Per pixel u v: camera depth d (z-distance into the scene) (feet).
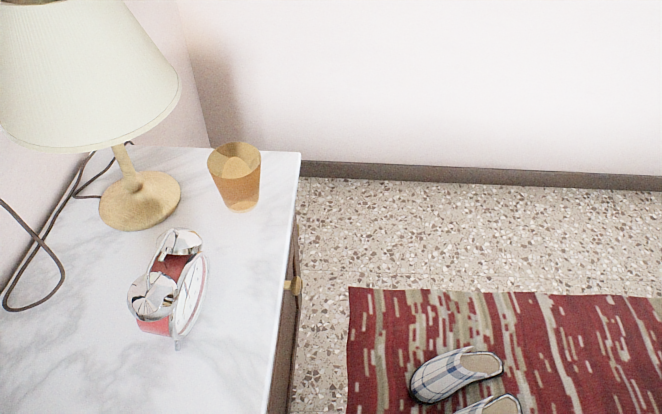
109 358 1.842
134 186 2.267
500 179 5.547
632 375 4.050
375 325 4.246
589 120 4.938
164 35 3.792
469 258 4.846
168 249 1.714
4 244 2.103
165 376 1.805
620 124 4.974
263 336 1.942
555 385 3.949
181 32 4.172
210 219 2.359
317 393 3.812
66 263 2.132
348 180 5.542
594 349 4.197
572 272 4.792
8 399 1.723
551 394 3.895
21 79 1.570
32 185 2.268
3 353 1.837
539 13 4.072
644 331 4.351
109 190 2.394
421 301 4.446
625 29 4.175
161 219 2.311
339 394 3.816
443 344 4.153
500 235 5.084
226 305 2.031
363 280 4.592
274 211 2.419
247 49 4.351
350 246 4.871
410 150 5.270
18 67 1.551
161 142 3.835
